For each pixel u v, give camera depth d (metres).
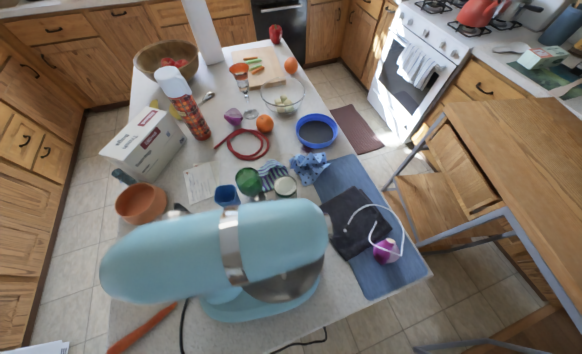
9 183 1.255
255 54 1.067
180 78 0.567
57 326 1.231
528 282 1.355
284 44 1.164
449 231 0.839
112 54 1.775
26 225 1.273
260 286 0.451
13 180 1.283
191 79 0.989
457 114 0.765
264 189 0.666
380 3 1.722
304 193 0.671
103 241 1.493
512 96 1.081
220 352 0.462
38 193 1.397
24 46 1.565
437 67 1.326
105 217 1.588
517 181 0.613
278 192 0.547
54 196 1.495
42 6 1.418
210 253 0.240
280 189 0.554
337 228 0.599
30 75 1.599
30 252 1.257
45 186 1.455
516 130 0.723
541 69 1.043
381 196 0.662
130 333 0.463
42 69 1.710
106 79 1.912
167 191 0.673
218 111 0.873
